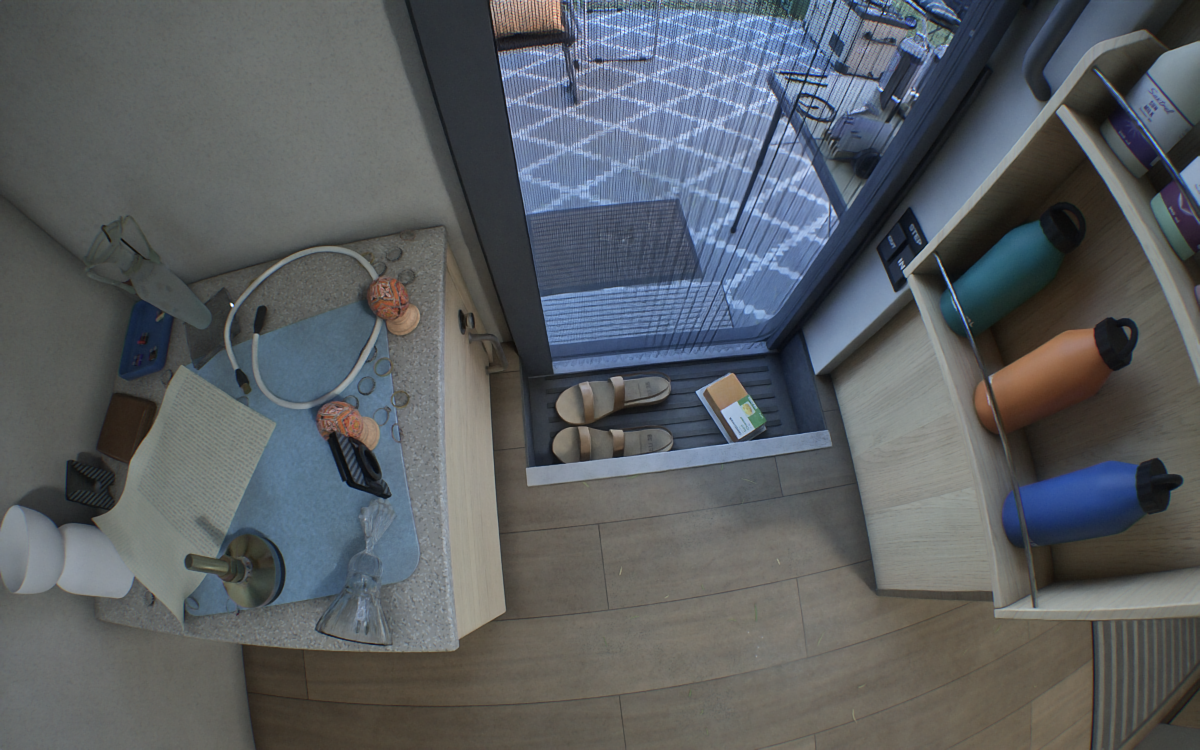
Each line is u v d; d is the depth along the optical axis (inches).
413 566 16.92
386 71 13.66
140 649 18.00
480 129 15.78
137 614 15.58
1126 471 9.39
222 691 24.05
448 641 16.17
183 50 9.77
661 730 26.88
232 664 26.09
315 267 21.60
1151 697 22.61
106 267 17.93
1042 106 10.76
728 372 40.04
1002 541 14.84
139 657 17.70
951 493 21.95
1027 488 14.30
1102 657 25.46
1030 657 26.78
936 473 23.25
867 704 26.86
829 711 26.88
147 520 17.15
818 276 29.72
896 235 22.08
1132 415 10.42
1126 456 10.73
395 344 20.11
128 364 19.66
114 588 14.93
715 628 29.12
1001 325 17.35
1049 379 12.37
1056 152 10.50
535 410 38.98
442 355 20.27
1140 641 25.21
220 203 17.21
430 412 19.09
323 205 19.32
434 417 19.02
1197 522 7.17
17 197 10.72
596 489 32.21
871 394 29.58
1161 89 5.16
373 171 18.14
